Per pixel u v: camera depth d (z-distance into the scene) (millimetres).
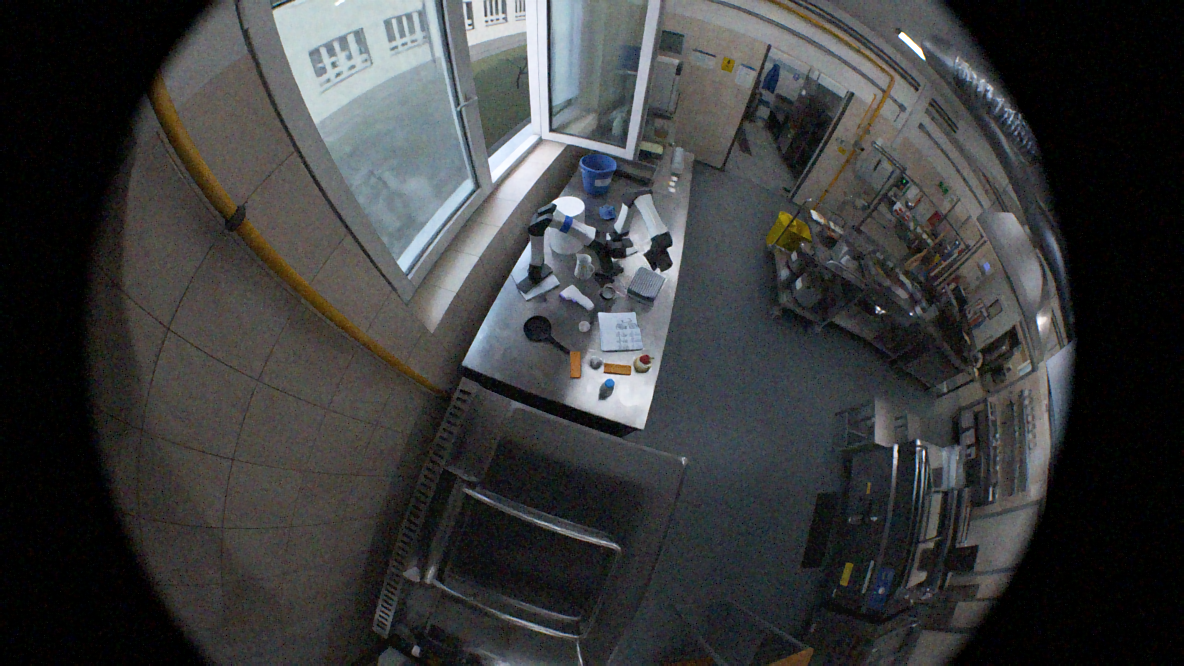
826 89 2300
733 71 2114
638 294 1335
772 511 1624
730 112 2632
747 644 1082
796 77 3562
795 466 1772
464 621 675
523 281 1371
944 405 1897
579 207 1292
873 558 868
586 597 762
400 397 959
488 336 1265
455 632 643
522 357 1228
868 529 1082
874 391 2048
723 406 2004
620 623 707
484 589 754
